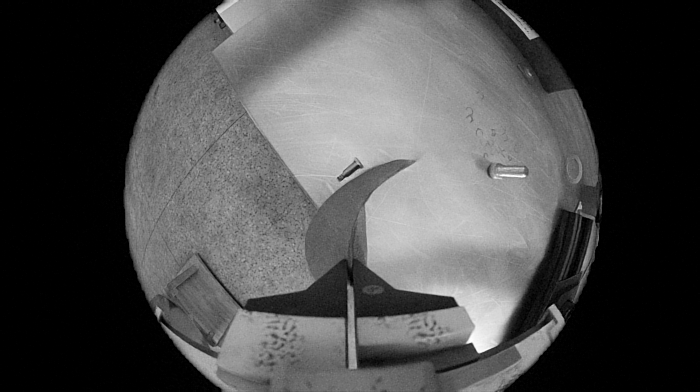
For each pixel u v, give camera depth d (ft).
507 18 0.561
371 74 0.689
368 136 0.714
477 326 0.860
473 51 0.704
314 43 0.655
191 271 2.850
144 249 3.126
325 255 0.471
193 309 3.173
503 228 0.802
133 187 2.914
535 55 0.616
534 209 0.812
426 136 0.730
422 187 0.749
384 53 0.682
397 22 0.667
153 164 2.982
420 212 0.759
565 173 0.806
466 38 0.694
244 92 0.655
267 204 3.337
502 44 0.707
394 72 0.694
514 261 0.832
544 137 0.778
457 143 0.742
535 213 0.815
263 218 3.356
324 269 0.476
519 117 0.754
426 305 0.229
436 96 0.716
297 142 0.696
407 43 0.682
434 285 0.800
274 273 3.476
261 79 0.655
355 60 0.678
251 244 3.385
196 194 3.190
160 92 2.750
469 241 0.791
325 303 0.236
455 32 0.687
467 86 0.720
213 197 3.232
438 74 0.707
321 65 0.670
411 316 0.205
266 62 0.648
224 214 3.285
